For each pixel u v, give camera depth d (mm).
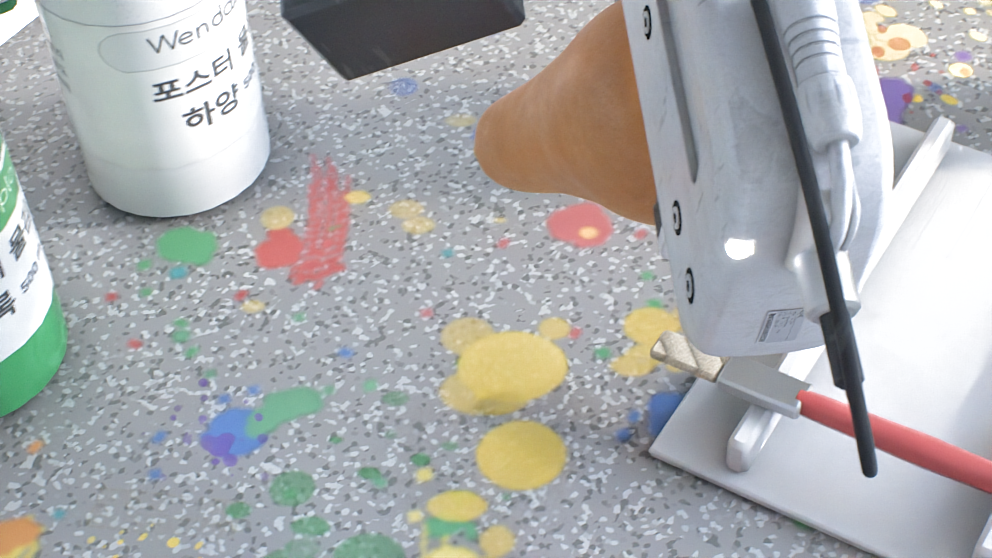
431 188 662
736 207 330
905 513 538
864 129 330
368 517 551
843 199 312
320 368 598
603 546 539
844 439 560
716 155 336
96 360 606
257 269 635
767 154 327
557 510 550
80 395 594
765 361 586
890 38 715
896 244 623
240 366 600
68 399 593
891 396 572
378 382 592
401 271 630
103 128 622
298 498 558
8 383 576
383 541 544
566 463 563
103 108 613
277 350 605
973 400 569
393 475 563
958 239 623
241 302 623
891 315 598
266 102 704
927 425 563
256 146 658
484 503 553
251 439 576
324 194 662
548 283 622
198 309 621
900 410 568
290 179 669
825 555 533
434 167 671
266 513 554
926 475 548
